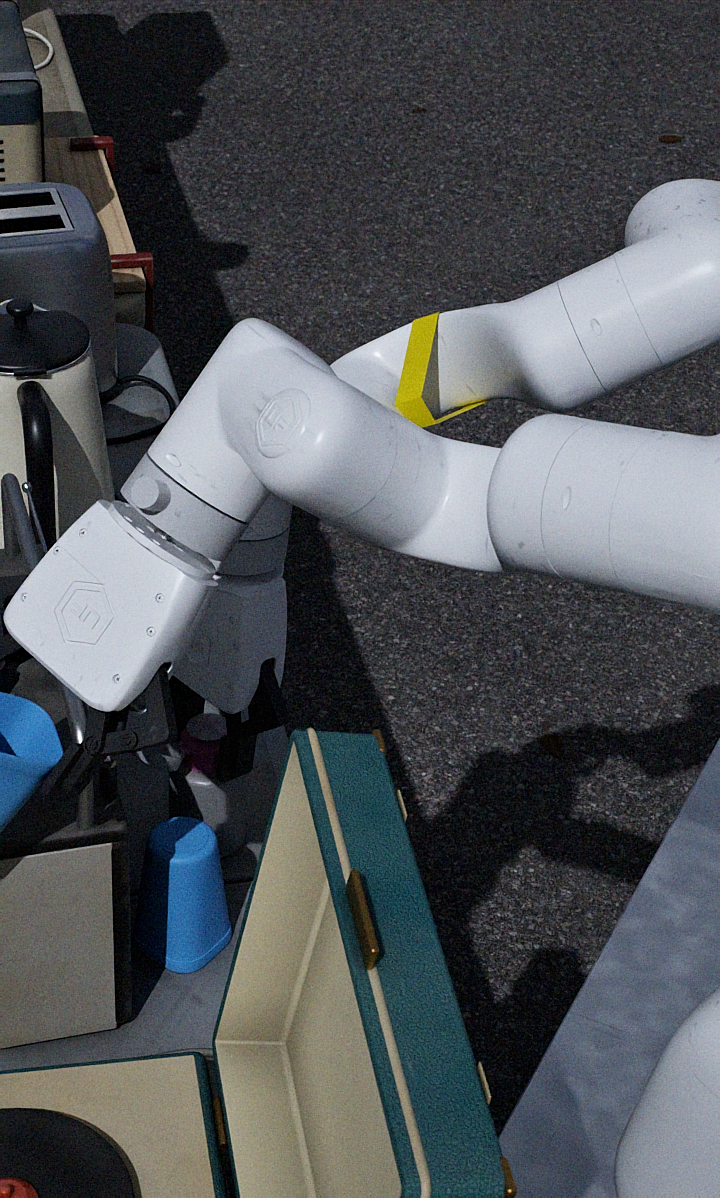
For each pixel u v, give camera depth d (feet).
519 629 10.222
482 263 13.560
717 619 10.369
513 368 4.594
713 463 3.240
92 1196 3.933
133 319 7.711
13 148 7.493
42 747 4.160
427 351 4.711
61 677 4.016
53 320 6.000
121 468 6.726
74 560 4.037
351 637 10.104
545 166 14.903
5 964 4.511
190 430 3.933
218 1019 4.260
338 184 14.483
